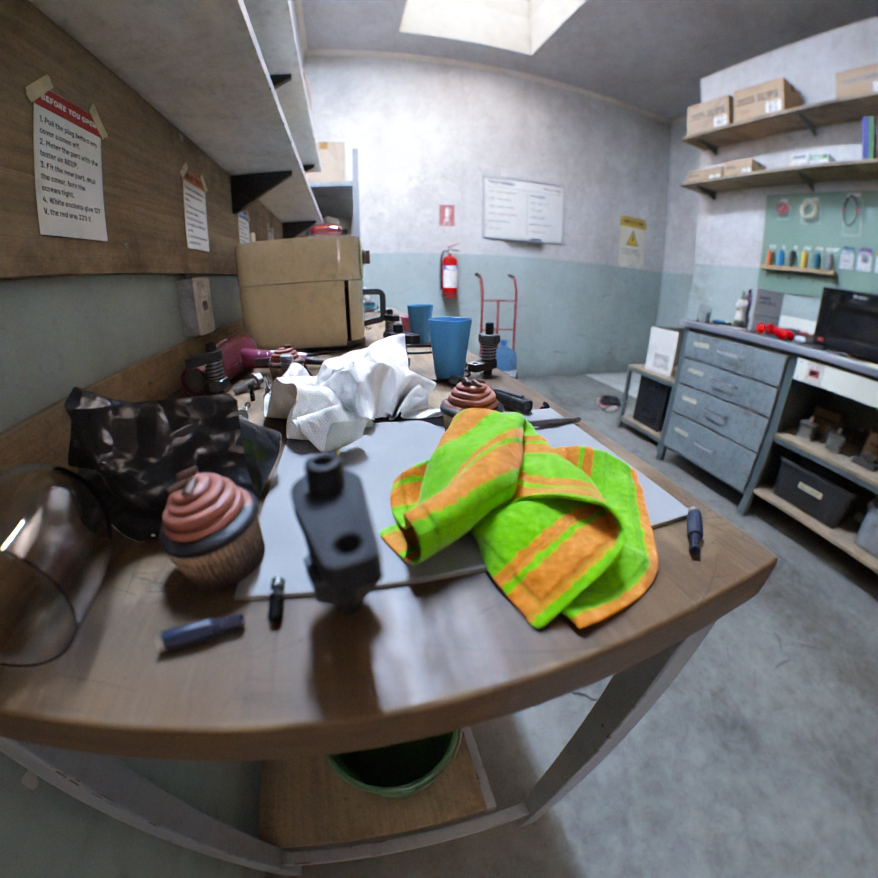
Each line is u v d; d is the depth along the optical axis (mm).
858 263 1117
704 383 1642
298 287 755
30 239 215
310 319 787
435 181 2871
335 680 134
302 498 138
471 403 333
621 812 499
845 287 1217
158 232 469
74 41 192
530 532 196
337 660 144
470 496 201
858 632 723
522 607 171
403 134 2647
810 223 1323
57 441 262
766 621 891
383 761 548
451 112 2647
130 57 258
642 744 639
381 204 2849
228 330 838
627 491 260
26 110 169
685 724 660
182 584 177
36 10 129
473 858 451
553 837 476
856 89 735
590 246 3434
